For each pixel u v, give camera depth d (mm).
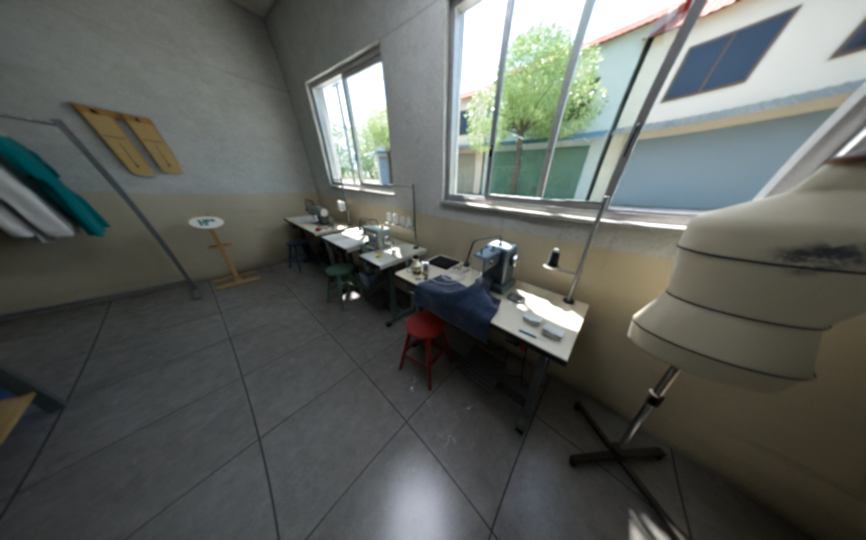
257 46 2762
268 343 1926
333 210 3398
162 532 1049
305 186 3447
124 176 2403
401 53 1628
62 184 2096
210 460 1225
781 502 1130
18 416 1360
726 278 689
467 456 1195
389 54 1704
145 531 1059
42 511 1167
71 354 1922
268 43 2817
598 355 1374
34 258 2291
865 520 1022
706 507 1129
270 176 3111
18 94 2097
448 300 1252
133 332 2106
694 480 1201
